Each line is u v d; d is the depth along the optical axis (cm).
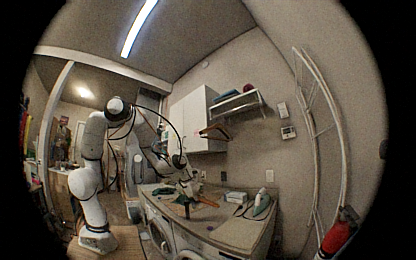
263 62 96.8
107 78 179.1
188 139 113.2
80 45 67.3
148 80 199.9
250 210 57.9
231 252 23.9
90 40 73.6
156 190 101.6
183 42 140.9
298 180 58.7
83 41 65.1
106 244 13.7
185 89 199.2
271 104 87.9
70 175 14.6
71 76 113.9
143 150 49.3
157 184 171.5
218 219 52.6
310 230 31.2
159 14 85.5
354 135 10.1
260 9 45.9
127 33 99.1
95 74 151.9
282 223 54.1
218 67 146.6
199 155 142.3
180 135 125.0
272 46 88.2
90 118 27.9
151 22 94.9
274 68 87.3
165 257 61.2
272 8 28.8
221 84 136.9
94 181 23.5
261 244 29.0
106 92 226.5
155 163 53.4
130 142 194.4
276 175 73.7
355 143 9.4
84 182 18.0
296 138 67.6
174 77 224.8
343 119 16.5
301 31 21.5
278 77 84.0
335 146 24.6
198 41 141.1
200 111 107.7
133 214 129.8
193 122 112.3
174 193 109.4
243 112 108.5
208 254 33.8
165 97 263.6
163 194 101.8
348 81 8.8
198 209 68.5
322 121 38.8
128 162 181.0
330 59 13.7
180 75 220.4
